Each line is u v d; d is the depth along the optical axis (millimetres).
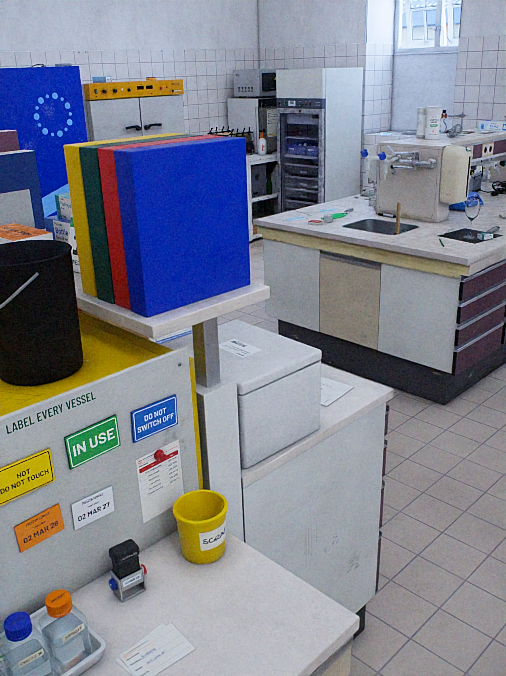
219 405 1418
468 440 3347
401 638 2195
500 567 2490
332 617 1140
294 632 1111
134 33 6528
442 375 3646
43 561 1144
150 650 1083
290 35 7347
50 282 1178
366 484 1976
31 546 1114
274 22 7451
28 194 1982
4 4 5571
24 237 1642
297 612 1153
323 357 4268
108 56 6384
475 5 5803
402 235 3695
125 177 1185
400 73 7068
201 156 1261
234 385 1436
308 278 4074
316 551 1868
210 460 1442
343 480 1873
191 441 1335
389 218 4118
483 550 2582
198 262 1325
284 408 1611
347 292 3883
